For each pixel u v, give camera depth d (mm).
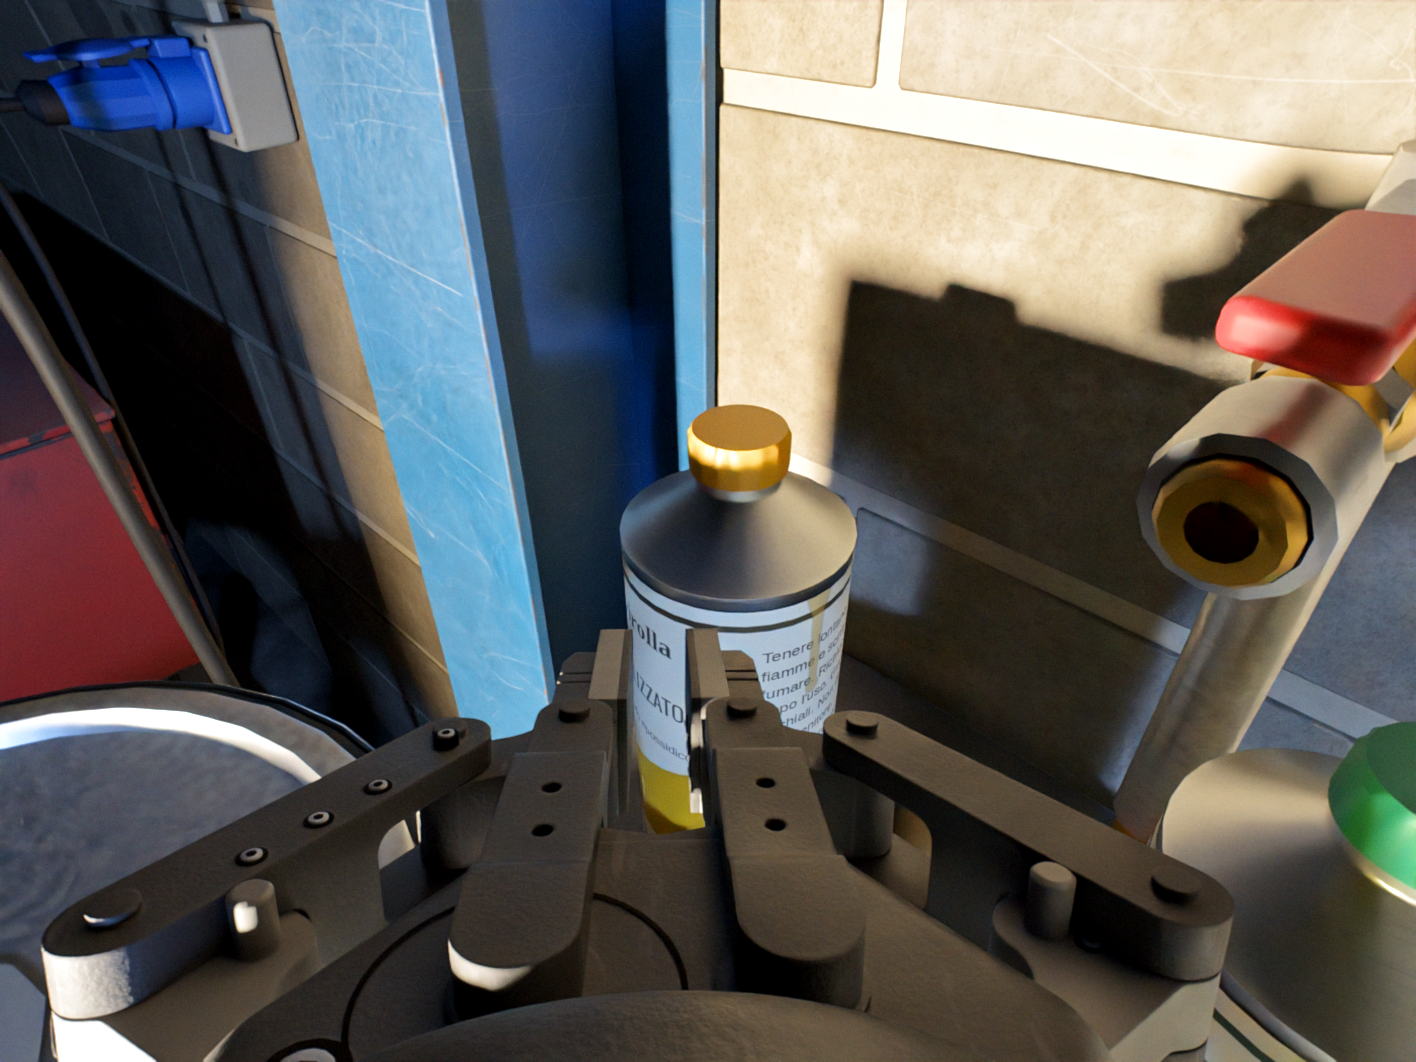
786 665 297
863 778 125
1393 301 106
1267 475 120
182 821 171
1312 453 119
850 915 80
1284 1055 172
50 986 86
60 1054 88
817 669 309
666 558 285
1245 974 176
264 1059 74
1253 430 123
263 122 771
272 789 178
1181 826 204
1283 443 120
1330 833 181
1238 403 132
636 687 337
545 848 94
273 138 782
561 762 112
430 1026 78
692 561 281
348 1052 74
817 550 287
